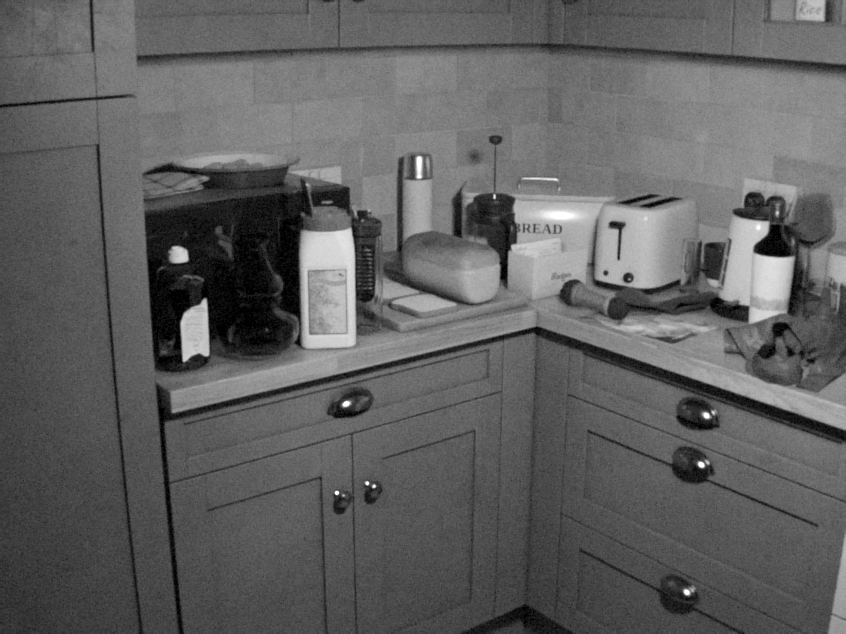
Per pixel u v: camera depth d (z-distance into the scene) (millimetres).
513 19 2422
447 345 2130
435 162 2794
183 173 2096
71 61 1574
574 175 2967
